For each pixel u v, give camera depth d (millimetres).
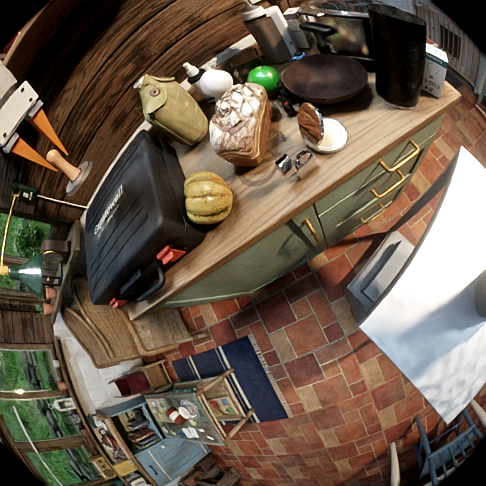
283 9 245
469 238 159
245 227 336
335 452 720
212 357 1337
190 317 1496
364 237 978
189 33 280
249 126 262
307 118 245
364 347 871
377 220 946
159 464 740
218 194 295
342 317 973
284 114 330
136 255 303
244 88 264
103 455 566
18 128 193
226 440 745
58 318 1185
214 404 1101
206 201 288
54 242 552
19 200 364
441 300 182
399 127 215
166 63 340
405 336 206
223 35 314
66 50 130
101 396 1093
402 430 529
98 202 439
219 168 387
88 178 531
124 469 516
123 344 1149
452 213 183
